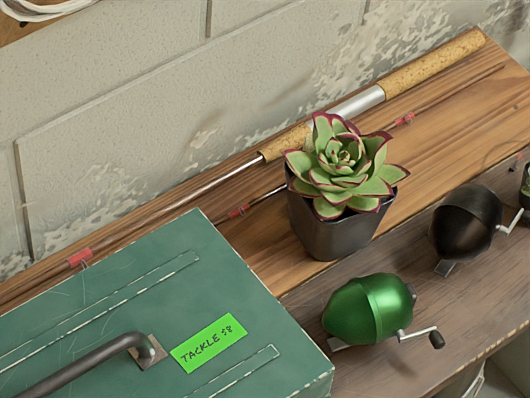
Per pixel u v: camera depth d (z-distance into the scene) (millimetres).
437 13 1386
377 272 1167
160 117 1194
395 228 1280
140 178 1250
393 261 1256
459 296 1237
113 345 943
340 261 1253
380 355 1193
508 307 1233
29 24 938
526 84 1406
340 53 1316
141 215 1269
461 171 1328
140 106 1160
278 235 1265
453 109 1377
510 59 1427
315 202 1186
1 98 1024
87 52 1052
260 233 1265
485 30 1493
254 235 1264
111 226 1259
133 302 1019
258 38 1201
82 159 1162
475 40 1410
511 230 1287
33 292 1209
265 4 1167
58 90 1065
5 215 1148
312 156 1198
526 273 1258
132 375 981
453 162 1334
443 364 1191
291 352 1002
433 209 1296
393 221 1284
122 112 1148
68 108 1098
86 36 1036
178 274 1037
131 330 1004
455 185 1317
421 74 1378
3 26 921
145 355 981
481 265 1260
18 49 993
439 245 1202
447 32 1438
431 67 1383
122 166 1214
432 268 1254
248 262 1245
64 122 1103
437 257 1262
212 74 1197
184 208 1277
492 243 1276
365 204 1177
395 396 1168
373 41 1342
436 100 1376
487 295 1239
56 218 1206
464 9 1424
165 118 1201
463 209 1198
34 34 992
